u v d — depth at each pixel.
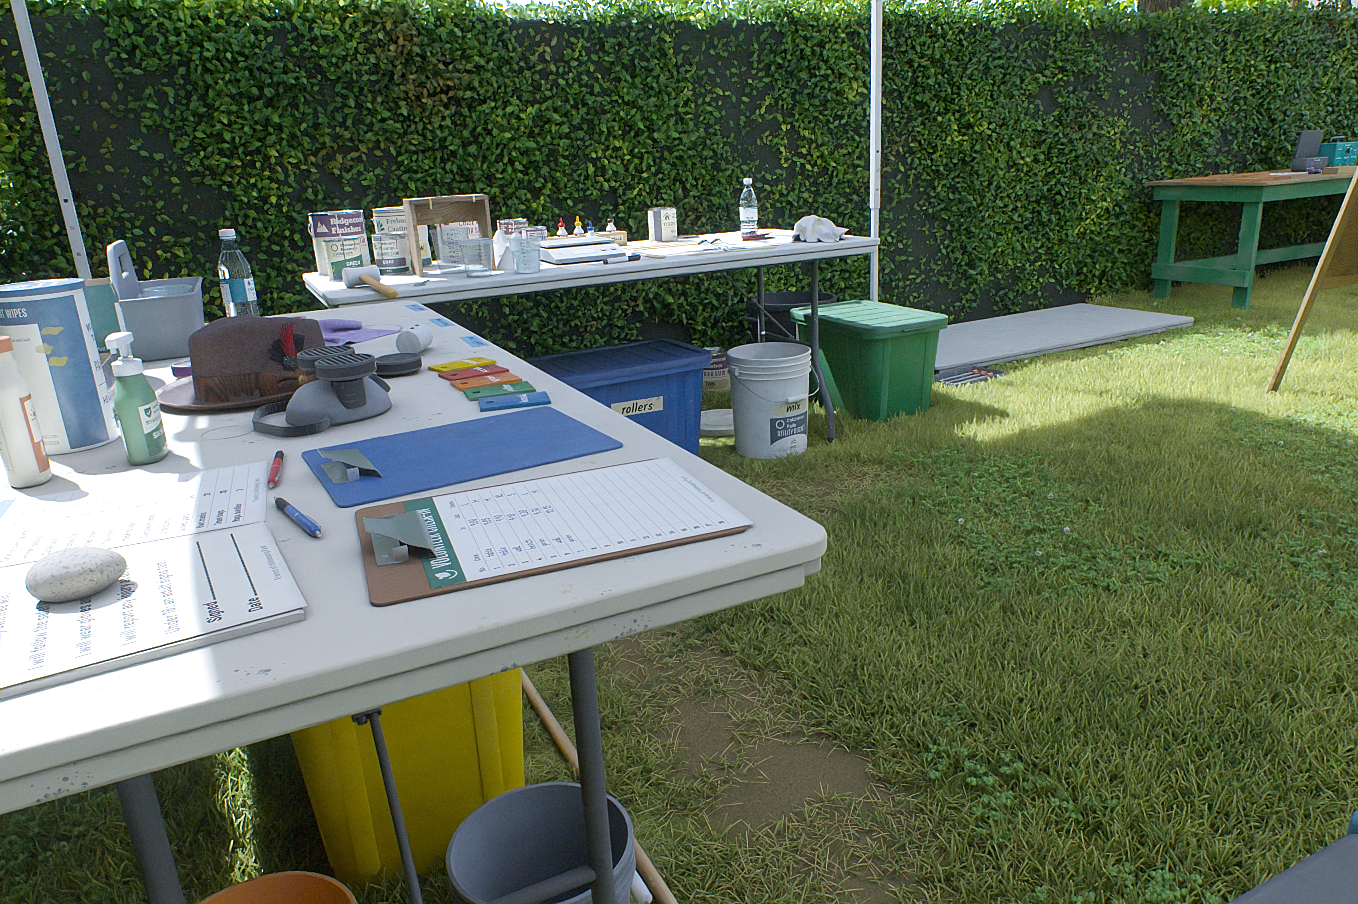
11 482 1.044
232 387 1.370
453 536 0.832
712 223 4.560
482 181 4.045
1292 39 6.024
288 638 0.674
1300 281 6.065
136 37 3.373
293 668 0.633
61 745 0.569
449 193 4.009
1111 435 3.304
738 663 1.999
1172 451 3.069
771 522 0.835
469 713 1.409
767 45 4.448
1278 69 6.066
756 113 4.545
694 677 1.986
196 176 3.585
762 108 4.553
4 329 1.124
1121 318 5.185
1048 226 5.567
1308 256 6.372
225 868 1.489
